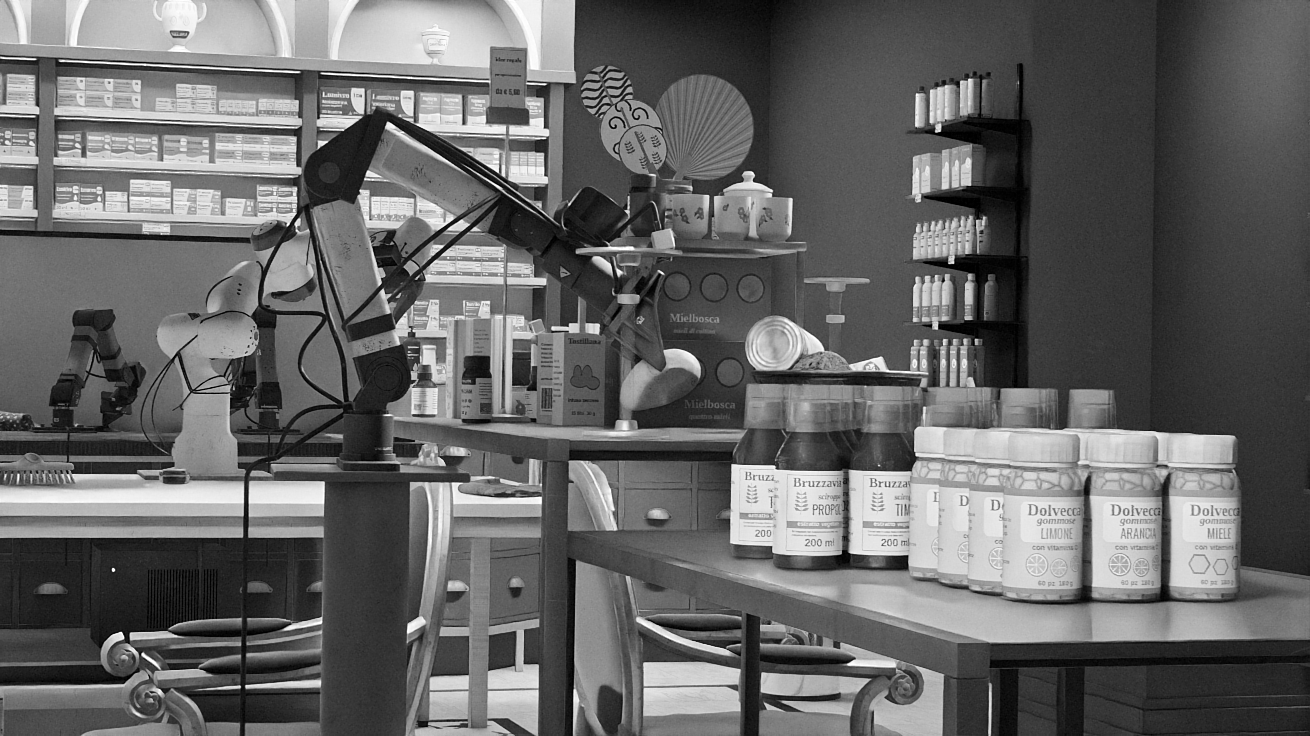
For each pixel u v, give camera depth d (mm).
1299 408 6721
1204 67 6645
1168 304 6616
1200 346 6641
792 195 11718
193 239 8753
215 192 11075
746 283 3536
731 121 3645
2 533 4803
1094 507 2016
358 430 3087
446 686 8981
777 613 2050
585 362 3444
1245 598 2073
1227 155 6663
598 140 11842
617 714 4356
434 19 11605
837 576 2235
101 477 5936
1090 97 6986
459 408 3749
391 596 3077
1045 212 7262
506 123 3578
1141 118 6682
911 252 10245
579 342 3441
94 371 8668
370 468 3018
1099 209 6919
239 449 7717
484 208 3110
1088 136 6994
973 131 9498
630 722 4288
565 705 2811
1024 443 1995
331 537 3080
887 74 10545
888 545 2316
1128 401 6728
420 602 4173
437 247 11346
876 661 4274
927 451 2195
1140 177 6682
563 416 3435
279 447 3108
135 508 4858
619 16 11870
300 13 11128
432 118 11341
